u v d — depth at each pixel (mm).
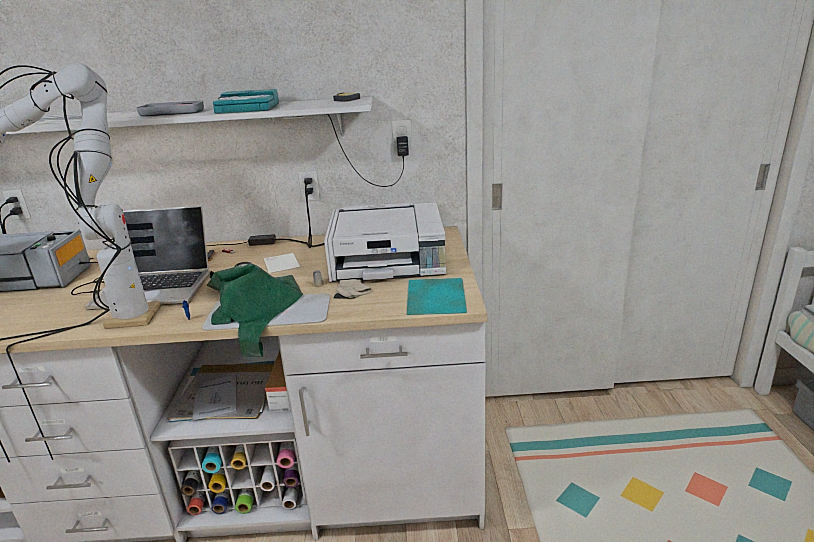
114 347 1595
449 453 1776
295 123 2022
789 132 2148
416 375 1647
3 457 1727
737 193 2250
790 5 1964
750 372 2539
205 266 1891
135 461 1749
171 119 1762
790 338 2316
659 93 2076
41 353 1575
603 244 2284
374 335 1585
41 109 1553
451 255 1927
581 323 2439
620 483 2093
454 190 2147
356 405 1686
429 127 2044
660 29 1983
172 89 1960
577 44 1960
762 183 2253
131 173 2080
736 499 1996
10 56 1899
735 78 2062
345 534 1961
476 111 2014
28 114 1553
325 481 1809
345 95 1881
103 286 1856
